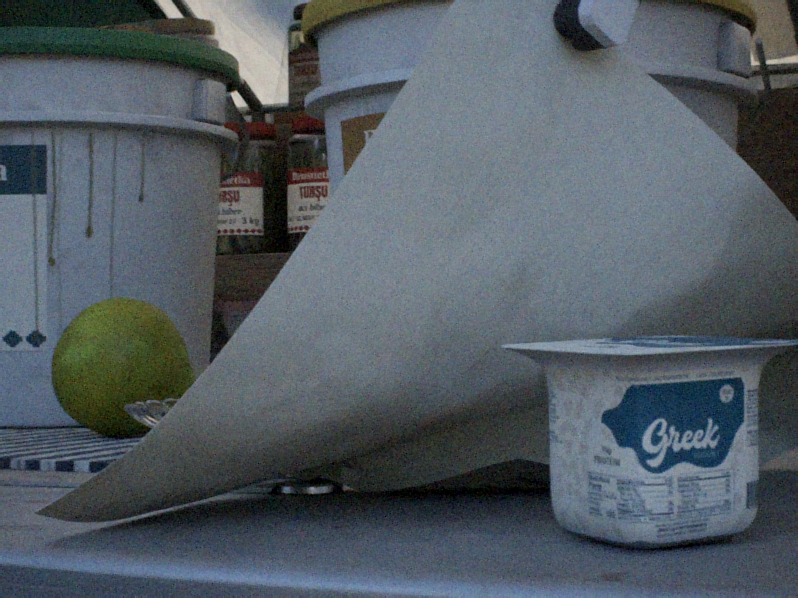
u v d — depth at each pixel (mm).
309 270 415
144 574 389
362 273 425
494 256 452
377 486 541
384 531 434
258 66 5385
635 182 473
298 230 2648
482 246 448
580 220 468
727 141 832
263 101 5570
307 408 436
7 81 914
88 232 928
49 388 925
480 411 483
